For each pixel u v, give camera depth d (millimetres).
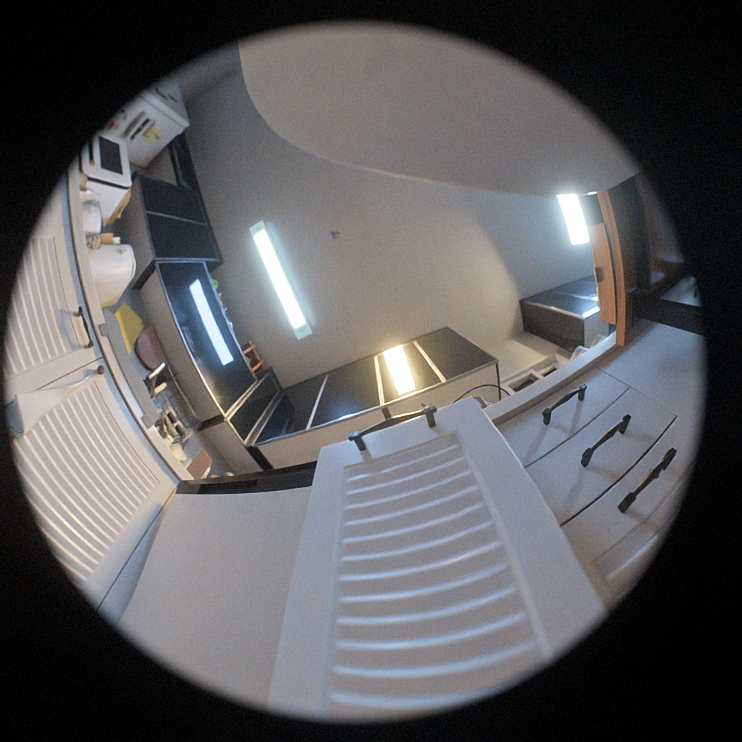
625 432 174
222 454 1433
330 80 51
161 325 1078
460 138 72
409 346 1804
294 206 1520
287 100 77
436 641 75
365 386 1473
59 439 181
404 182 1398
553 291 1529
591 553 94
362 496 292
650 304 160
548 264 1530
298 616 127
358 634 101
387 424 362
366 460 358
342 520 262
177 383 1202
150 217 772
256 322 1940
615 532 87
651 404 152
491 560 129
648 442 123
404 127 78
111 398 400
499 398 1166
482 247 1581
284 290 1813
